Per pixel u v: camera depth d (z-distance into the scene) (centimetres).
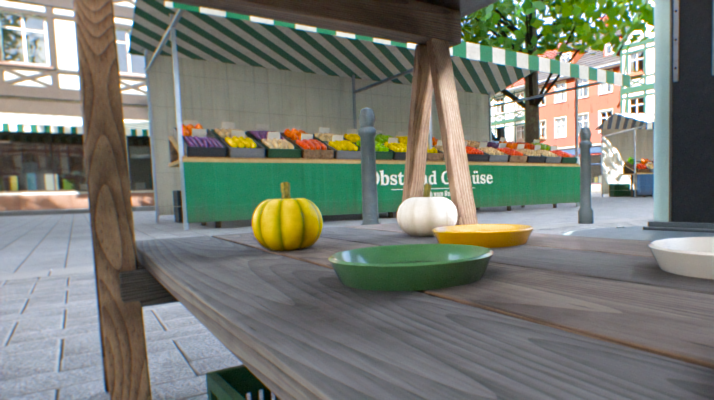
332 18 92.6
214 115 769.3
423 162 117.9
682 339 24.3
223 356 109.6
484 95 1095.6
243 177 564.2
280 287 40.4
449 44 111.3
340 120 896.3
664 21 110.7
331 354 23.3
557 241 70.5
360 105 918.4
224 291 39.2
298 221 65.0
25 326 139.4
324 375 20.6
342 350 23.8
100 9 70.1
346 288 39.4
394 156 686.7
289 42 753.3
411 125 114.1
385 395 18.4
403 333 26.5
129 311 66.4
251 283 42.5
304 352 23.6
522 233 66.0
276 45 755.6
